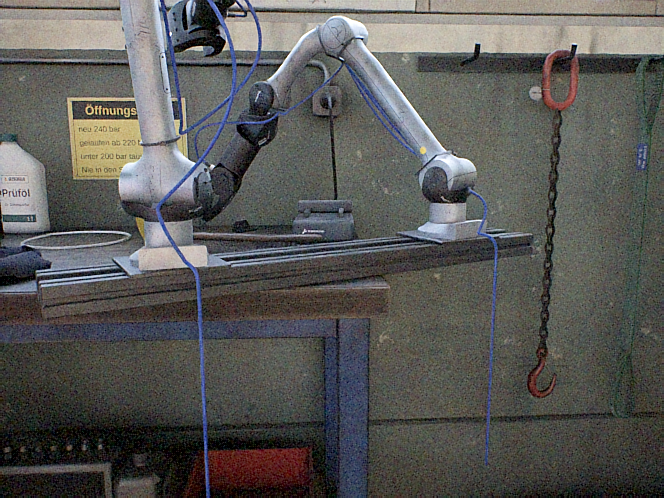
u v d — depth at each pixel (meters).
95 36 1.480
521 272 1.662
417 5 1.582
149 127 0.748
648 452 1.790
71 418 1.657
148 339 0.910
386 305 0.870
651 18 1.636
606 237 1.659
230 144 1.297
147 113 0.742
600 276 1.679
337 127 1.558
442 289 1.657
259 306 0.858
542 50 1.555
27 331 0.896
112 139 1.524
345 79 1.537
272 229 1.460
